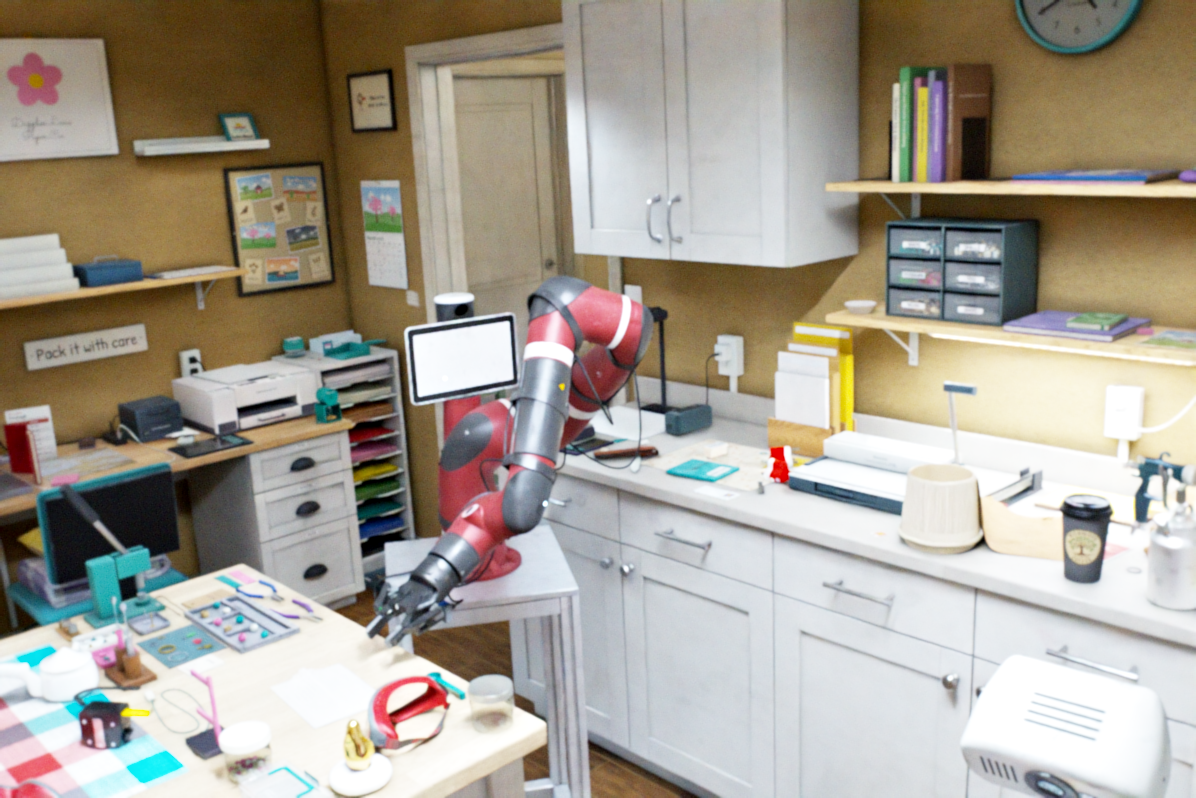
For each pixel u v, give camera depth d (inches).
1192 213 91.10
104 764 63.99
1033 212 100.96
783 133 104.05
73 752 65.41
